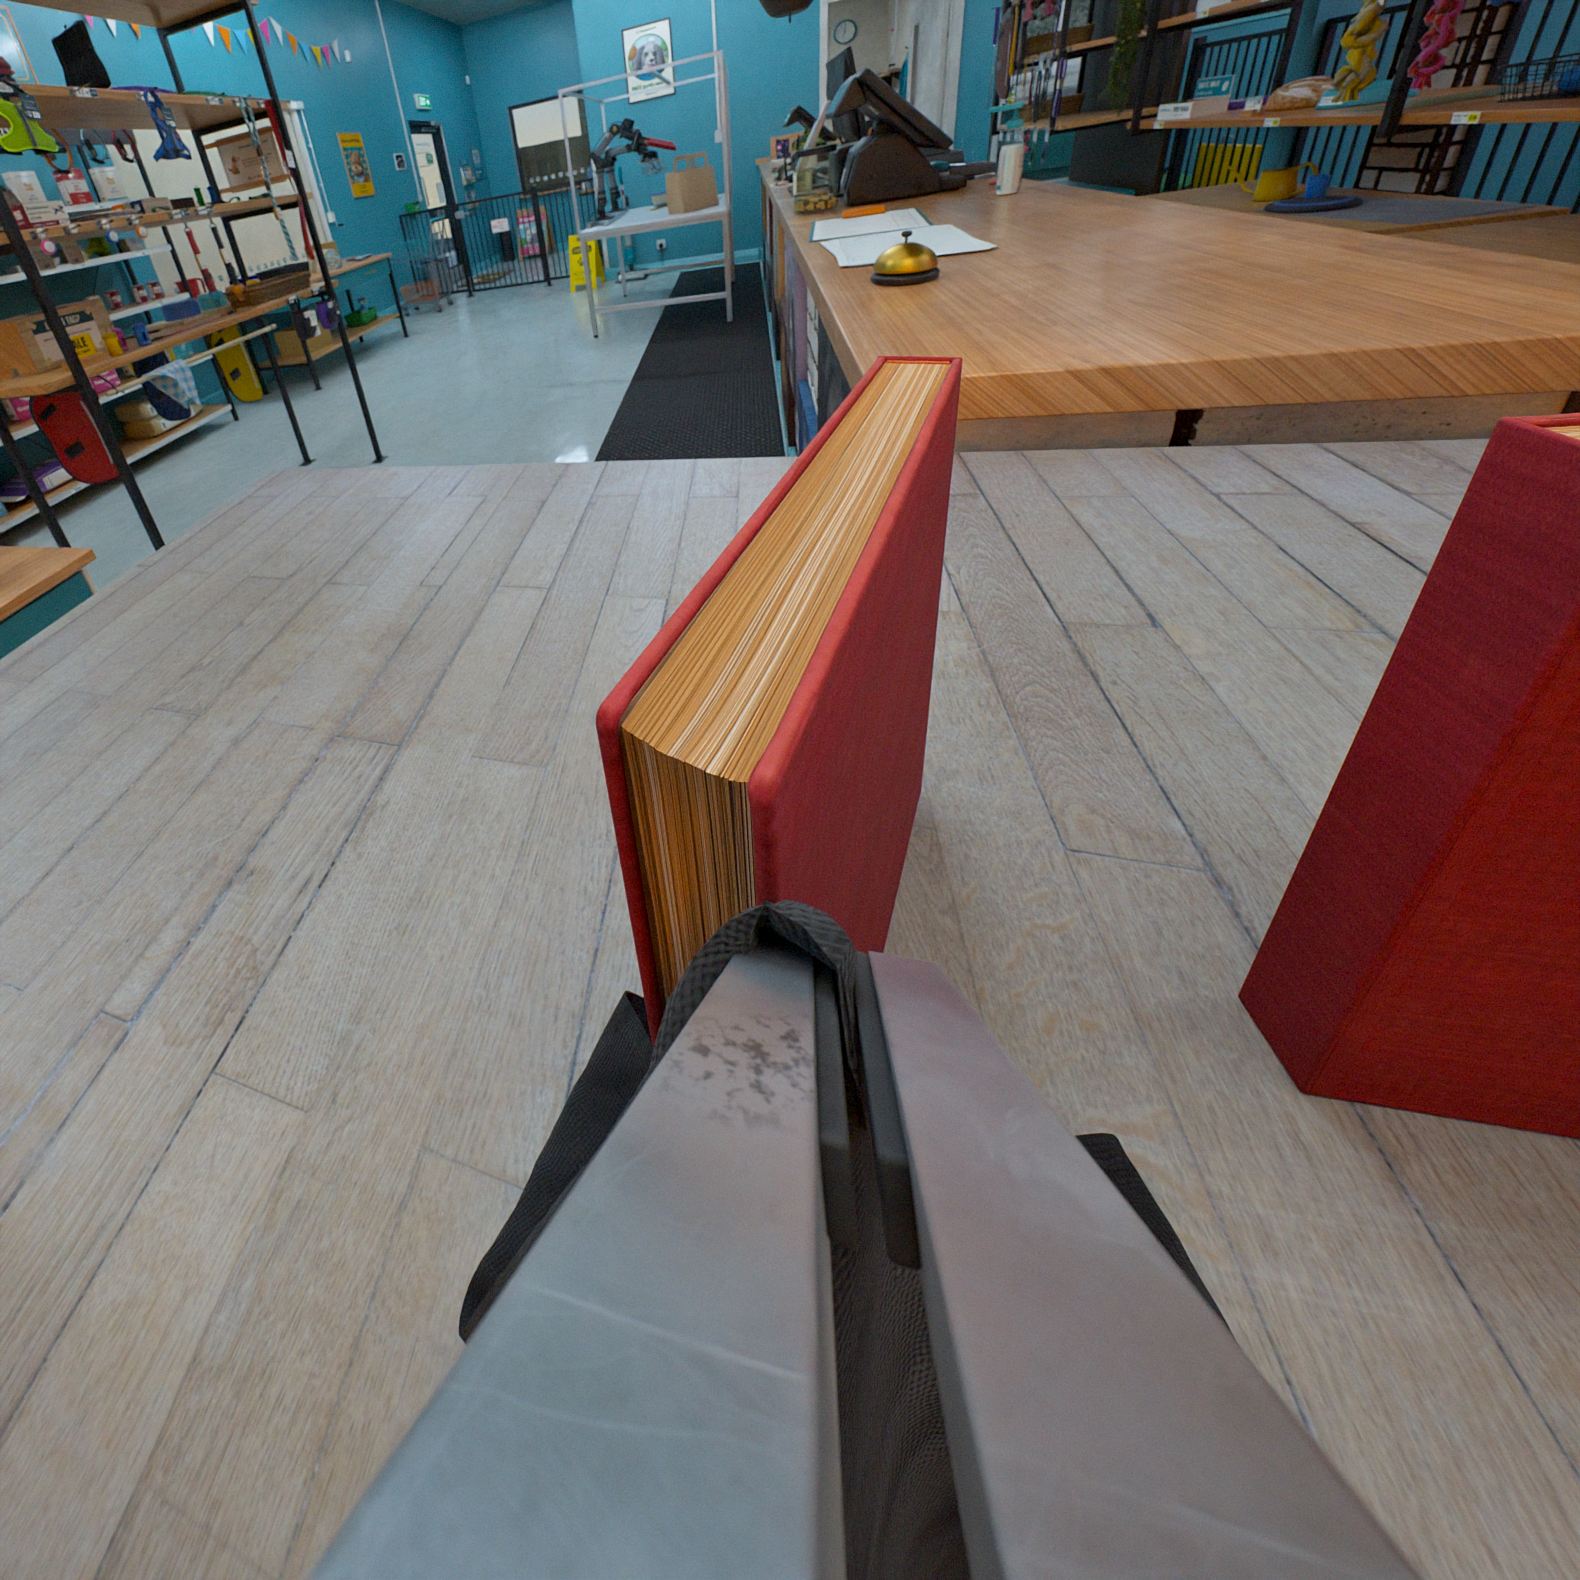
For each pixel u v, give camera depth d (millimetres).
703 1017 57
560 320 5589
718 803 98
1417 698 152
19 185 3288
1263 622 347
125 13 2413
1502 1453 140
